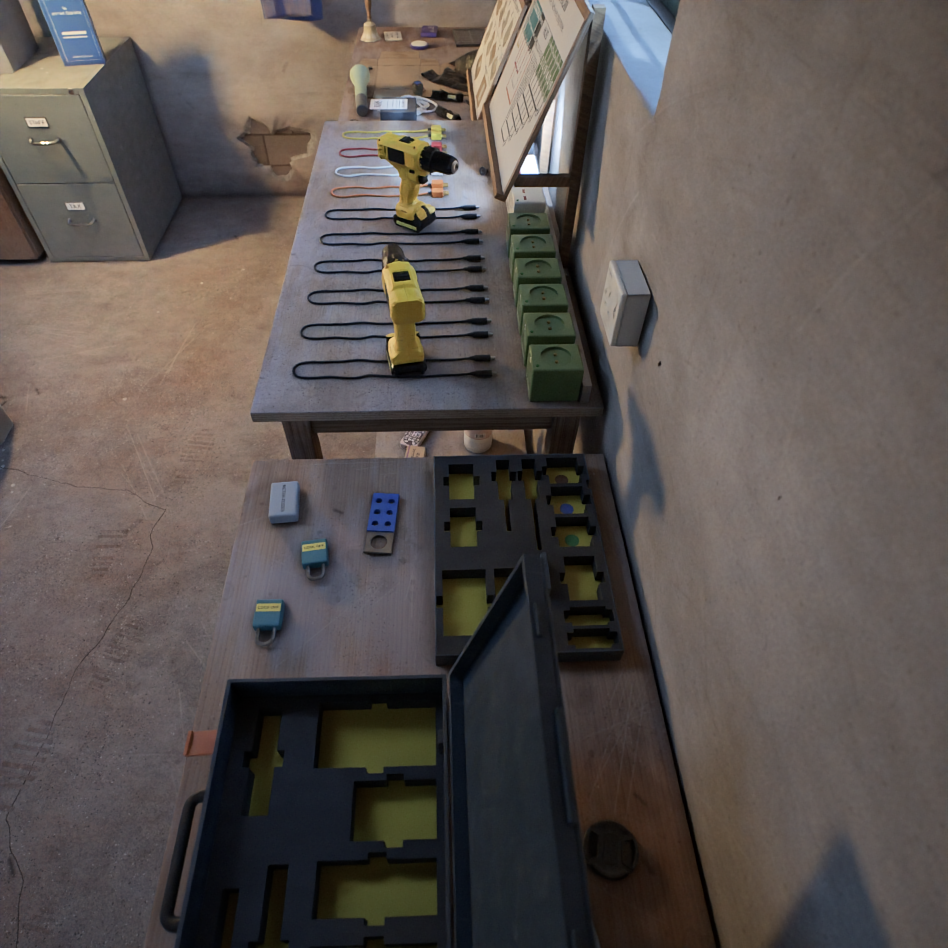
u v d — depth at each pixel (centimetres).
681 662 77.0
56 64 256.5
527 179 121.1
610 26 108.0
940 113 35.7
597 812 74.4
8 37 247.4
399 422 116.9
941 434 36.1
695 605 73.1
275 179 329.7
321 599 91.9
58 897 137.3
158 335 261.0
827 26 45.7
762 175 55.4
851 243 43.7
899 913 40.0
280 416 108.1
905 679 39.2
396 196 155.1
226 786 72.3
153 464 216.6
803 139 49.1
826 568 47.2
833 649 46.5
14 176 264.8
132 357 251.9
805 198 49.0
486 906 57.4
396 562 96.0
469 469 105.6
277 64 289.9
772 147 53.6
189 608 182.2
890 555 40.4
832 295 46.0
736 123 60.0
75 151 258.1
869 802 42.7
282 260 297.1
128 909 136.1
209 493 209.0
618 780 76.7
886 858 41.1
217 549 195.2
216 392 239.5
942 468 36.0
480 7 276.0
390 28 270.4
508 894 53.0
